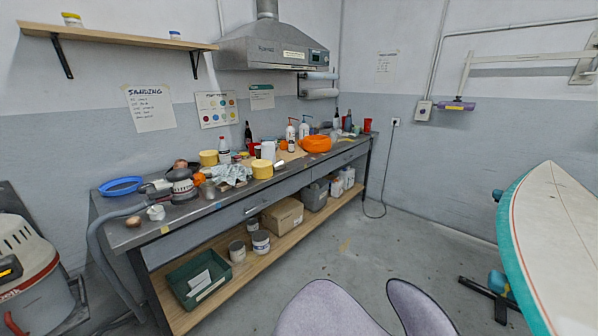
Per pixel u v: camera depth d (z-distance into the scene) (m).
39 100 0.892
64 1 0.874
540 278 0.657
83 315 0.962
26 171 0.915
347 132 2.261
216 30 1.343
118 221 0.842
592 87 1.341
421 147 2.108
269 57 1.236
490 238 1.950
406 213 2.385
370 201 2.621
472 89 1.722
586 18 1.273
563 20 1.327
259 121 1.786
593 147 1.408
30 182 0.931
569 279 0.648
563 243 0.794
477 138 1.794
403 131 2.177
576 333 0.508
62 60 0.907
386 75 2.124
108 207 0.935
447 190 2.068
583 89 1.366
